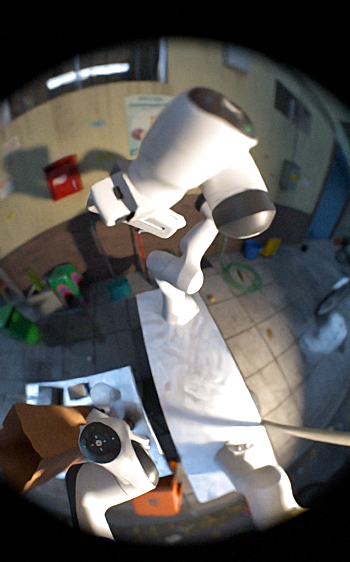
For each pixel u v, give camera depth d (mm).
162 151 73
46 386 352
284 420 532
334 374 605
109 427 126
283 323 1133
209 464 249
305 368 777
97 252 1322
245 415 388
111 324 1226
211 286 1508
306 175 987
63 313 1305
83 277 1406
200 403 456
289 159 821
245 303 1334
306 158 741
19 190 469
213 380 521
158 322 732
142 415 370
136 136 593
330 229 2660
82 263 1343
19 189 463
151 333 690
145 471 87
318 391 577
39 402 290
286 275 1617
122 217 150
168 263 462
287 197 1339
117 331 1183
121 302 1397
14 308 781
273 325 1135
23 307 1356
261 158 865
